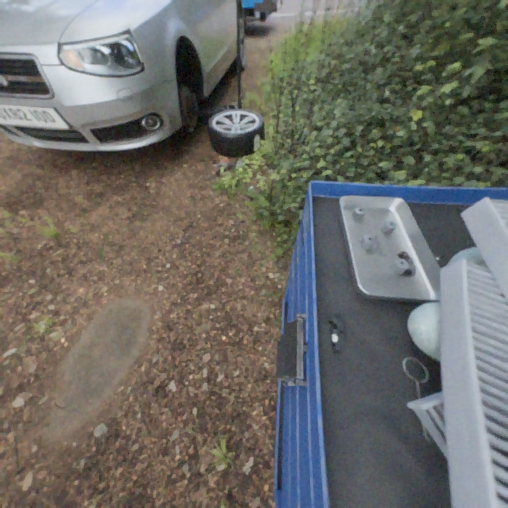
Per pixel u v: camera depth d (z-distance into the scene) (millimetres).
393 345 295
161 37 1560
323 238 412
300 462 288
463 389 186
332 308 327
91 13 1340
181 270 1390
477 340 208
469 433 171
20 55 1299
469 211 281
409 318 291
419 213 449
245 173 2010
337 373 275
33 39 1278
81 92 1378
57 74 1329
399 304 330
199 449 878
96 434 918
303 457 272
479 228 264
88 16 1327
